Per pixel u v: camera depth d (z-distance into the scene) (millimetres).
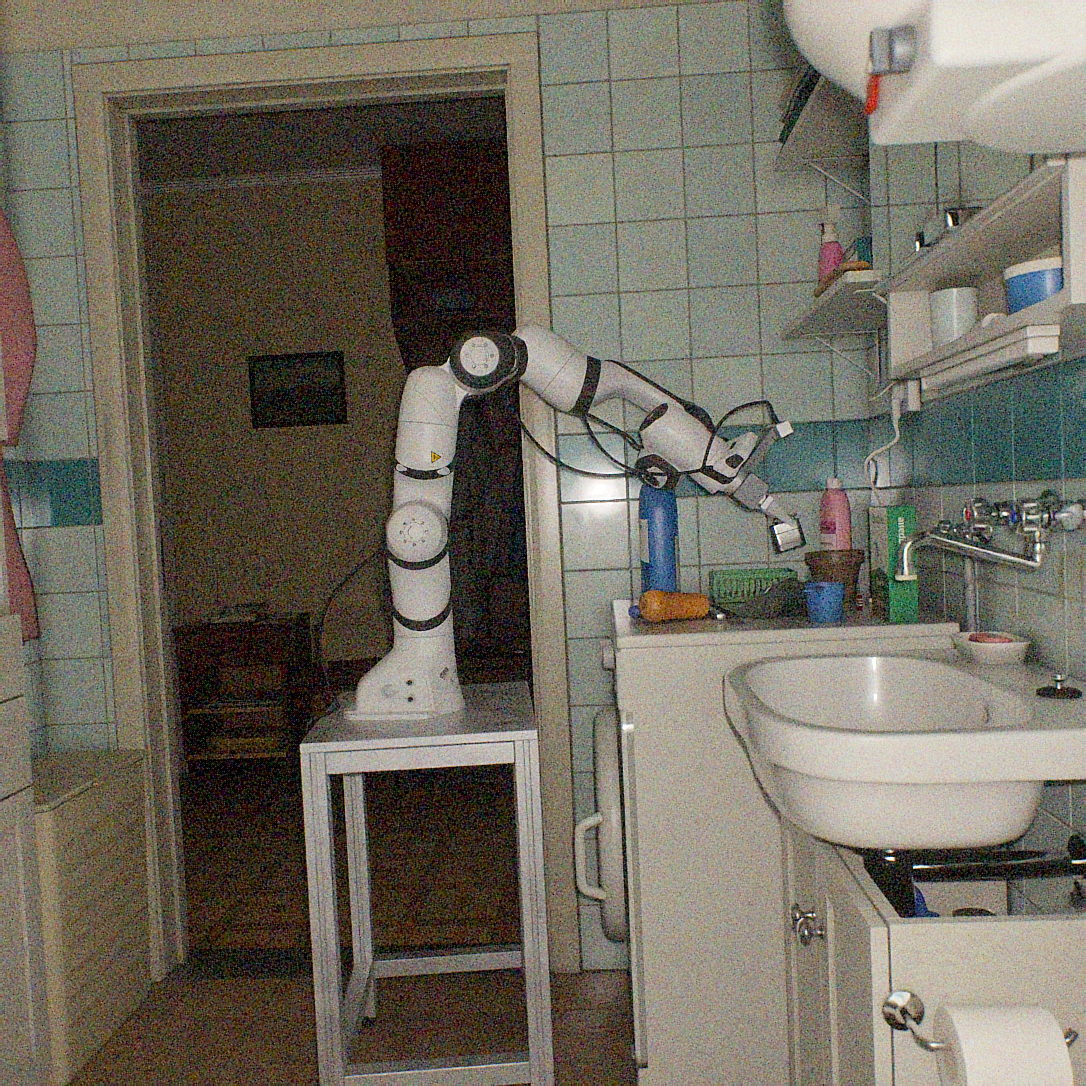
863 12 640
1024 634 1436
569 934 2279
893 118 693
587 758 2264
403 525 1726
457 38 2195
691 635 1628
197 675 4013
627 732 1640
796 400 2202
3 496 1923
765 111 2175
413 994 2217
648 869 1650
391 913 2668
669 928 1653
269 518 4200
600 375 1834
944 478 1737
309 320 4151
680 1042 1661
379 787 3889
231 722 4244
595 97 2192
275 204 4135
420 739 1639
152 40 2242
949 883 1535
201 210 4152
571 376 1809
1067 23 589
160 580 2387
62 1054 1910
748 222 2189
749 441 1744
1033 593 1401
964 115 686
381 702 1807
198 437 4199
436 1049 1987
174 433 4203
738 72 2176
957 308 1438
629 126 2191
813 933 1271
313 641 4216
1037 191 1032
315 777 1639
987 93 649
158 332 4172
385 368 4145
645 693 1636
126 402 2285
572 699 2259
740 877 1642
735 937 1648
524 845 1657
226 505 4207
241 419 4186
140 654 2310
